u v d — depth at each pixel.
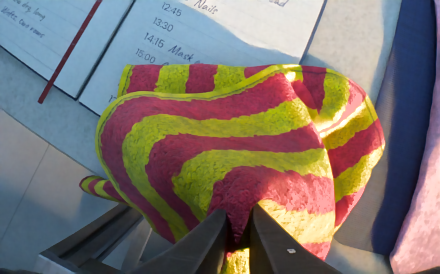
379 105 0.218
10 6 0.325
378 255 0.171
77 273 0.249
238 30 0.264
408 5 0.237
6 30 0.316
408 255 0.156
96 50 0.289
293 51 0.248
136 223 0.499
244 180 0.097
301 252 0.059
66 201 0.954
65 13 0.306
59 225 0.927
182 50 0.269
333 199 0.148
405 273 0.150
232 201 0.091
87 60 0.287
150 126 0.149
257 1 0.268
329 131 0.220
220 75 0.233
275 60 0.249
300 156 0.157
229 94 0.213
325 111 0.210
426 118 0.201
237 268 0.094
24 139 1.061
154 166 0.129
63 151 0.271
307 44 0.252
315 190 0.129
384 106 0.217
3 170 1.036
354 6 0.254
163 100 0.185
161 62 0.270
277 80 0.211
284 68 0.228
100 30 0.293
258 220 0.082
